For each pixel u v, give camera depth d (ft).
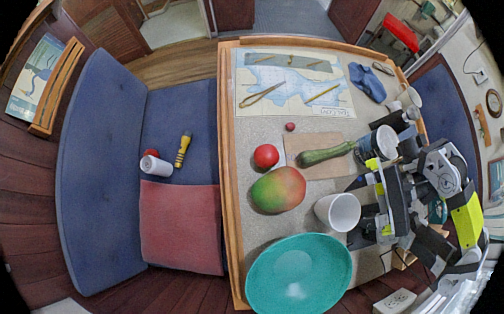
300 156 1.253
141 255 1.821
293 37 1.513
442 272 0.298
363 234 1.201
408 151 0.680
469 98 0.820
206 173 2.204
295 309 0.952
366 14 2.859
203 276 1.960
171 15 5.082
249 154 1.380
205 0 3.059
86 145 1.215
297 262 1.199
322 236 1.031
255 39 1.537
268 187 1.079
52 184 0.845
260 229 1.274
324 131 1.413
